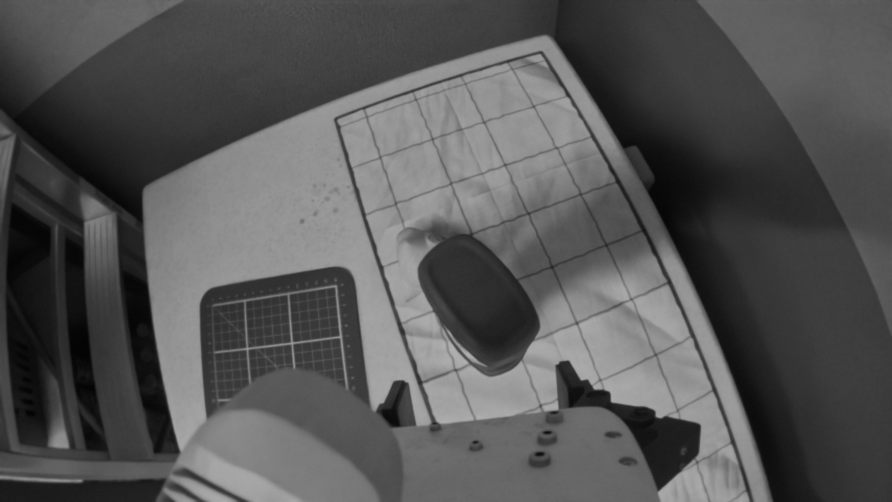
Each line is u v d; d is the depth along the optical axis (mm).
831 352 353
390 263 477
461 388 432
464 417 422
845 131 270
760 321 474
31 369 566
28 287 642
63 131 509
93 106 507
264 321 462
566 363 232
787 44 296
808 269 368
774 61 321
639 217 477
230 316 465
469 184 500
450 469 131
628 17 522
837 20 231
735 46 363
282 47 591
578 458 129
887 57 199
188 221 510
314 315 461
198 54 534
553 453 134
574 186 493
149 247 503
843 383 338
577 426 152
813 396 392
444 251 301
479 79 546
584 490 111
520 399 425
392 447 59
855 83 241
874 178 254
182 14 465
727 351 569
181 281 485
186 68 544
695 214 556
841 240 312
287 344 452
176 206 518
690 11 403
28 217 593
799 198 355
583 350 436
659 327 438
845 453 338
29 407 521
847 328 324
